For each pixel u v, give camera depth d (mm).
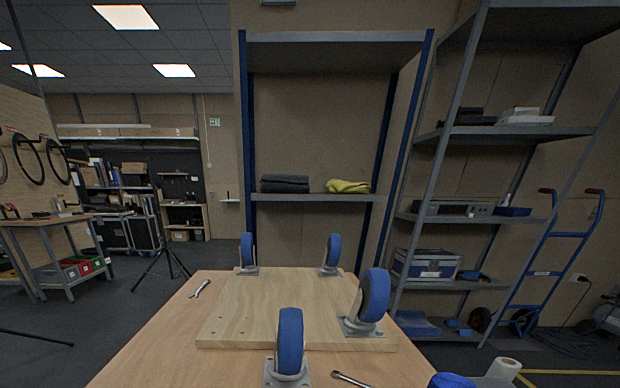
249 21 1652
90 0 2847
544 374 2074
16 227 2779
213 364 485
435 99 1829
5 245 2840
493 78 1763
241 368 475
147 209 5869
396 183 1711
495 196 2142
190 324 625
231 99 5729
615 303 2363
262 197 1780
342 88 1811
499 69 1739
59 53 3998
